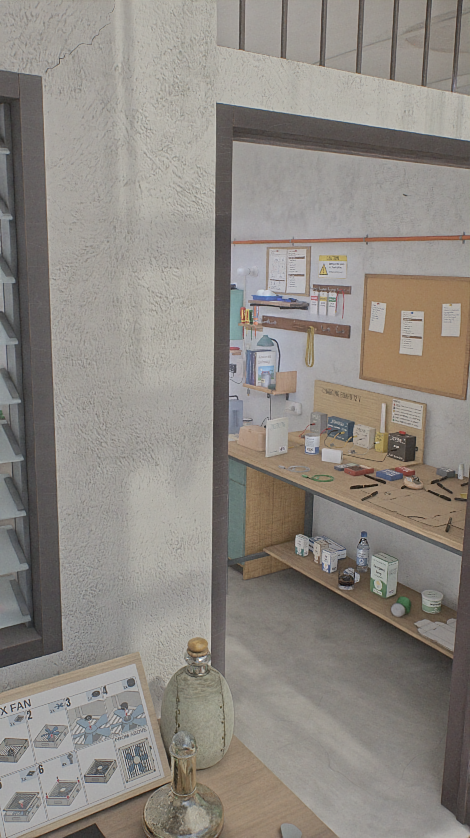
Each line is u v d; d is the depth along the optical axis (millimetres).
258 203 4544
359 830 2402
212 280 1480
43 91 1235
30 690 1329
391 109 1650
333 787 2597
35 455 1345
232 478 4235
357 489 3180
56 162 1268
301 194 4191
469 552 2307
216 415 1546
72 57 1250
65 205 1290
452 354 3391
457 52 1821
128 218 1359
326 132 1565
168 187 1391
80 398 1373
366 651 3509
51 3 1216
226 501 1602
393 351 3701
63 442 1370
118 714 1382
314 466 3527
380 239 3682
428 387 3533
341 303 4004
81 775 1310
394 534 3845
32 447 1351
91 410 1389
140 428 1453
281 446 3733
